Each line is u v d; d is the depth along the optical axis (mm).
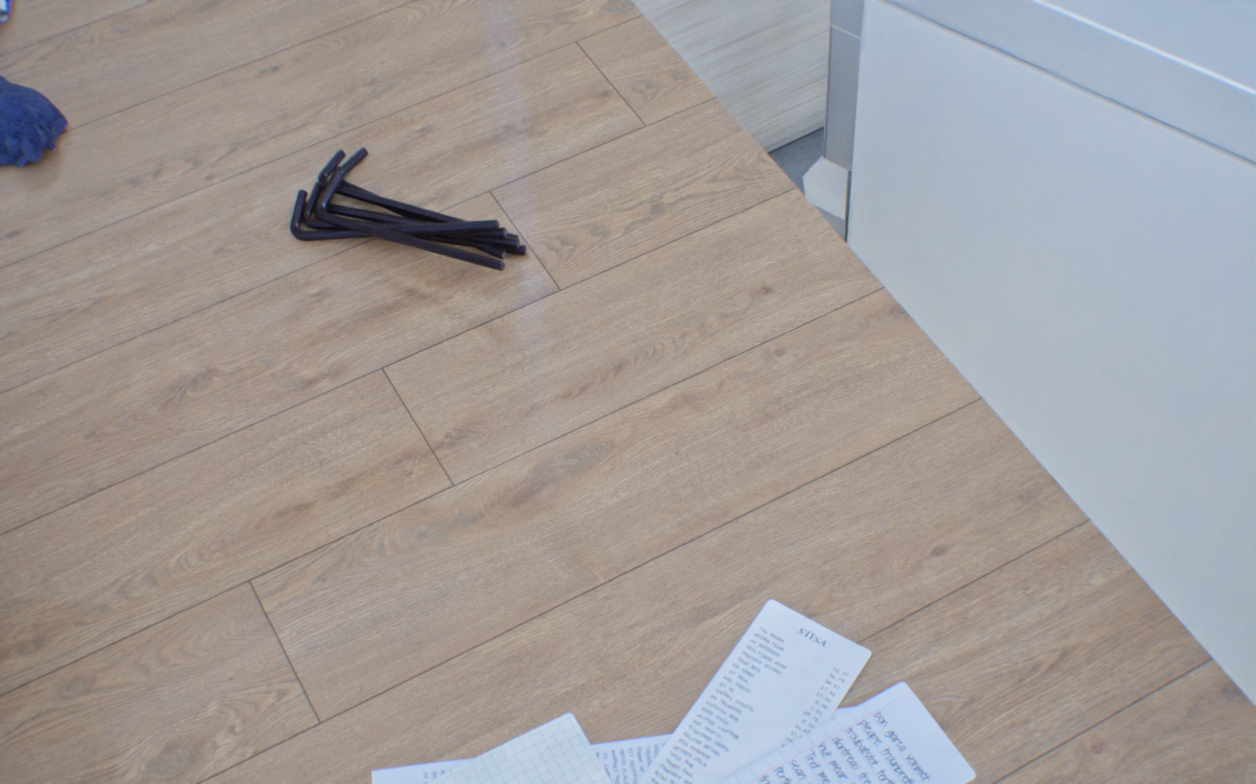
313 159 1154
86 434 1018
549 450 999
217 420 1021
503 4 1246
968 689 895
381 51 1219
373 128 1171
